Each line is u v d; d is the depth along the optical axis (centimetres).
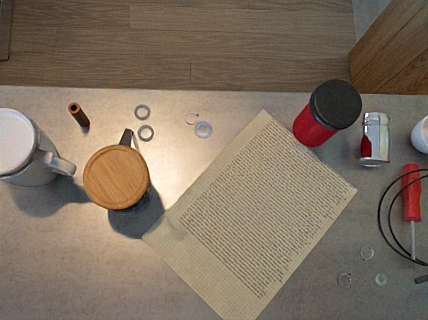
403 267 57.9
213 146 61.2
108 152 48.1
